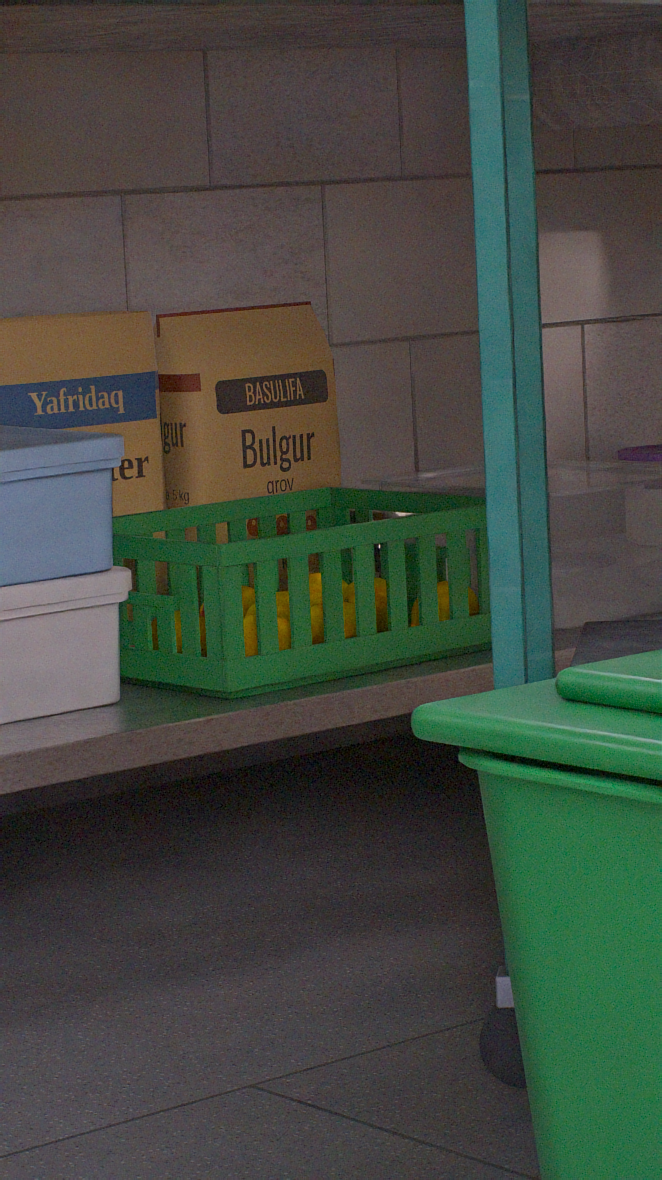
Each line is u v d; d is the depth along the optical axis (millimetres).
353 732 3723
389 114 3688
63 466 2745
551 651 2544
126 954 2751
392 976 2630
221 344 3307
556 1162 1401
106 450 2770
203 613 3042
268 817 3319
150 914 2900
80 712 2780
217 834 3245
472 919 2817
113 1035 2488
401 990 2583
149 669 2874
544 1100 1399
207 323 3321
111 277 3441
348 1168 2121
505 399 2213
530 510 2530
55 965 2724
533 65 3712
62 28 2872
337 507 3236
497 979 2270
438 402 3773
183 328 3295
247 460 3316
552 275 3883
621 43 3589
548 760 1343
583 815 1336
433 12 2919
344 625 2922
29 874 3097
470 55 2182
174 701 2814
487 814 1398
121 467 3191
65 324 3138
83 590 2762
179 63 3480
